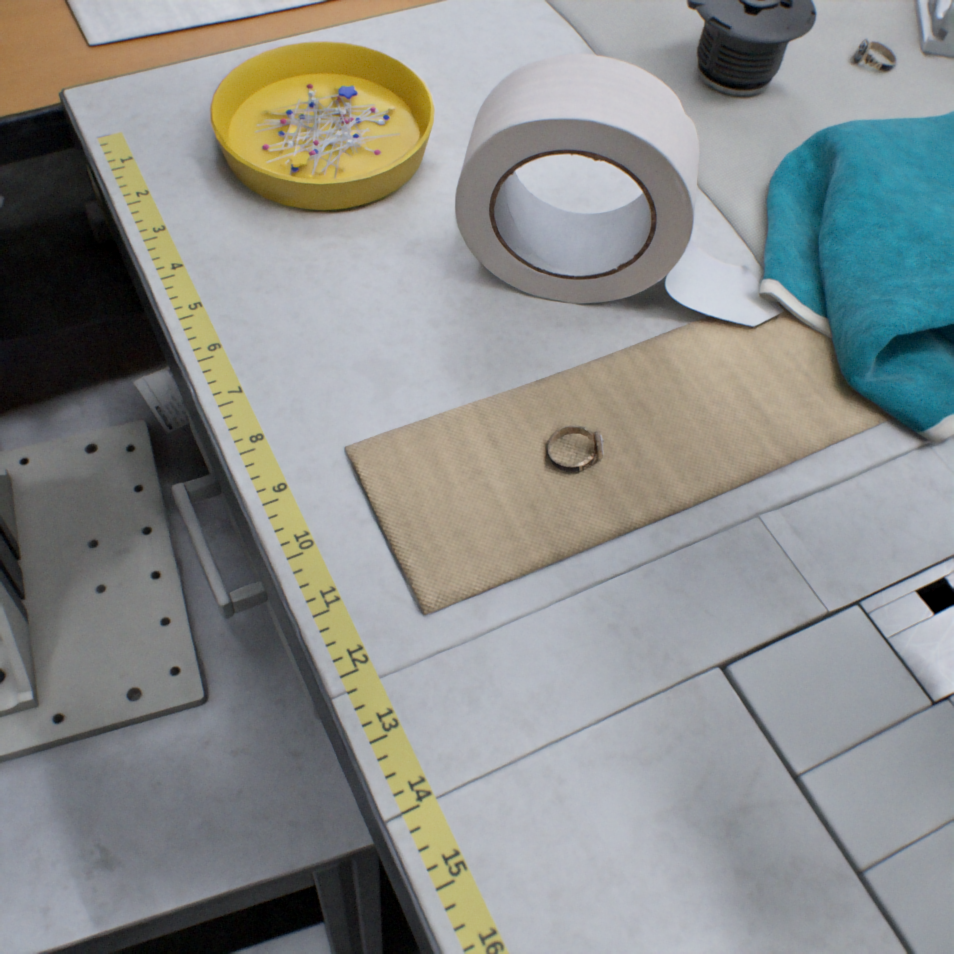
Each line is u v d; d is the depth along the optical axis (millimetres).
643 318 463
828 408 437
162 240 473
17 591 665
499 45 569
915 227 455
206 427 419
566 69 405
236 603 472
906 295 433
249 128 508
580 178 512
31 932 575
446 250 480
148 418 771
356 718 354
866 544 406
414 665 366
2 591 615
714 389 440
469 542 392
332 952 884
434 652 369
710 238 493
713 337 456
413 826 335
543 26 580
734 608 385
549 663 369
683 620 381
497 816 338
